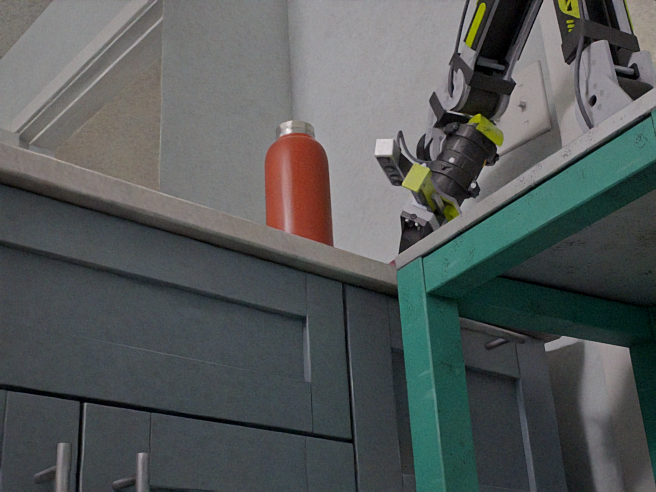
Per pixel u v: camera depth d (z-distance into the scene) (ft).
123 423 2.413
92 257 2.531
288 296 2.947
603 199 2.415
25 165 2.432
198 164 5.242
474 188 3.927
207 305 2.761
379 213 5.052
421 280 2.945
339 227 5.281
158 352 2.562
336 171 5.423
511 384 3.574
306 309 2.982
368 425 2.977
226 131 5.474
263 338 2.856
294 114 5.883
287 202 3.450
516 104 4.405
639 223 2.845
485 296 3.067
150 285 2.654
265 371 2.816
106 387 2.421
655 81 3.156
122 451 2.383
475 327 3.287
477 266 2.758
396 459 3.004
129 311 2.579
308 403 2.846
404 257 3.045
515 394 3.569
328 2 5.893
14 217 2.421
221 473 2.553
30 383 2.291
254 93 5.742
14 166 2.410
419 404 2.842
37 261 2.449
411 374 2.902
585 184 2.428
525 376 3.605
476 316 3.130
